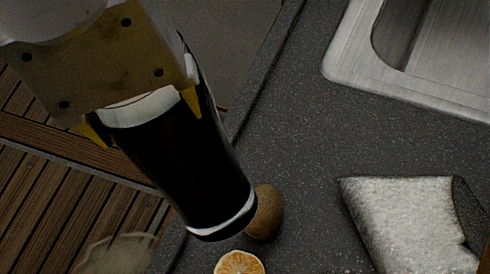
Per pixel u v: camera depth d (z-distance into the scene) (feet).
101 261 7.160
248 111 3.947
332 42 4.159
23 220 7.350
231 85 7.422
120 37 2.186
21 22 2.009
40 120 7.824
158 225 7.317
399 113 3.980
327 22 4.234
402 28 4.724
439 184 3.722
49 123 7.808
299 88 4.053
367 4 4.273
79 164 7.601
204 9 6.949
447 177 3.743
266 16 6.783
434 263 3.527
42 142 7.714
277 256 3.653
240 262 3.630
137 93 2.336
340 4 4.286
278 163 3.865
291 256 3.652
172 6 7.042
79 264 7.152
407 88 4.034
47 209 7.397
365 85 4.039
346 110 3.992
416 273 3.502
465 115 3.954
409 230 3.598
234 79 7.362
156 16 2.213
